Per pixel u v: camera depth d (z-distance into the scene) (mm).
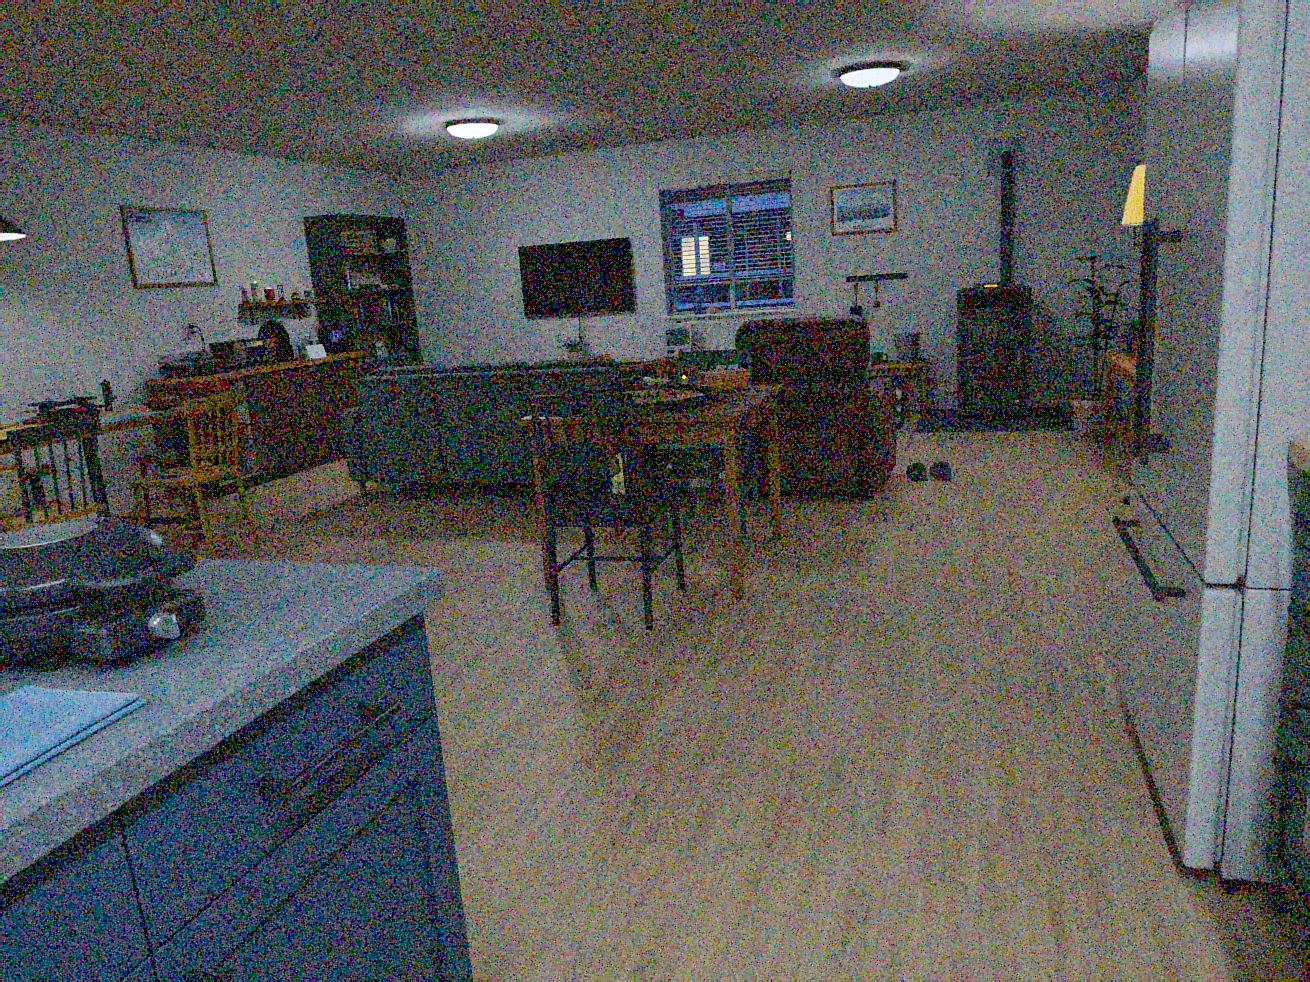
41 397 5584
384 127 6519
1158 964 1642
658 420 3571
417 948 1168
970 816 2126
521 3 3910
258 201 7302
